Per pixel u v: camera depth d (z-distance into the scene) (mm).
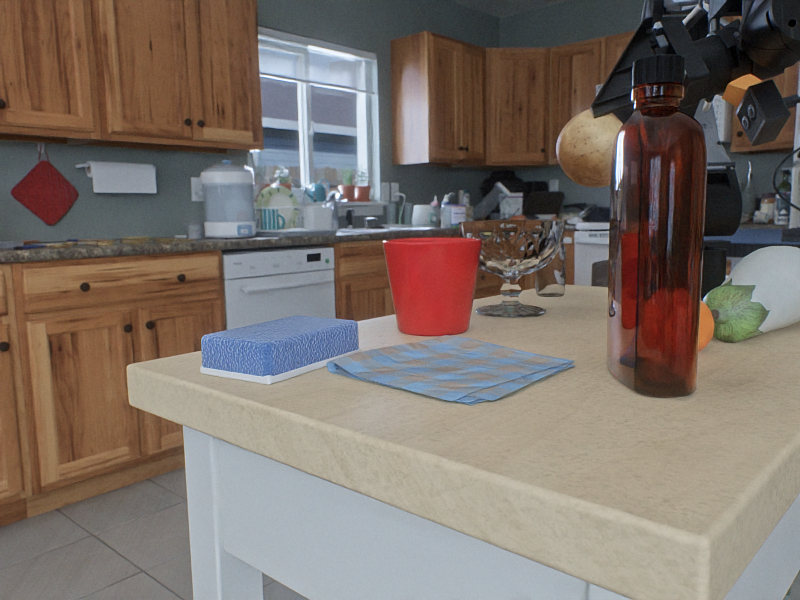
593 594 311
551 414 385
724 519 255
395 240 675
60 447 2250
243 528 520
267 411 410
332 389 448
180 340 2549
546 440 342
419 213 3925
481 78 4343
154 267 2440
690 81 598
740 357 521
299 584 478
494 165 4493
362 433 359
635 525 255
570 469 304
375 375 467
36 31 2375
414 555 396
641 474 297
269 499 492
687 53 605
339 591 448
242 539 523
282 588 1817
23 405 2166
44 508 2313
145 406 519
